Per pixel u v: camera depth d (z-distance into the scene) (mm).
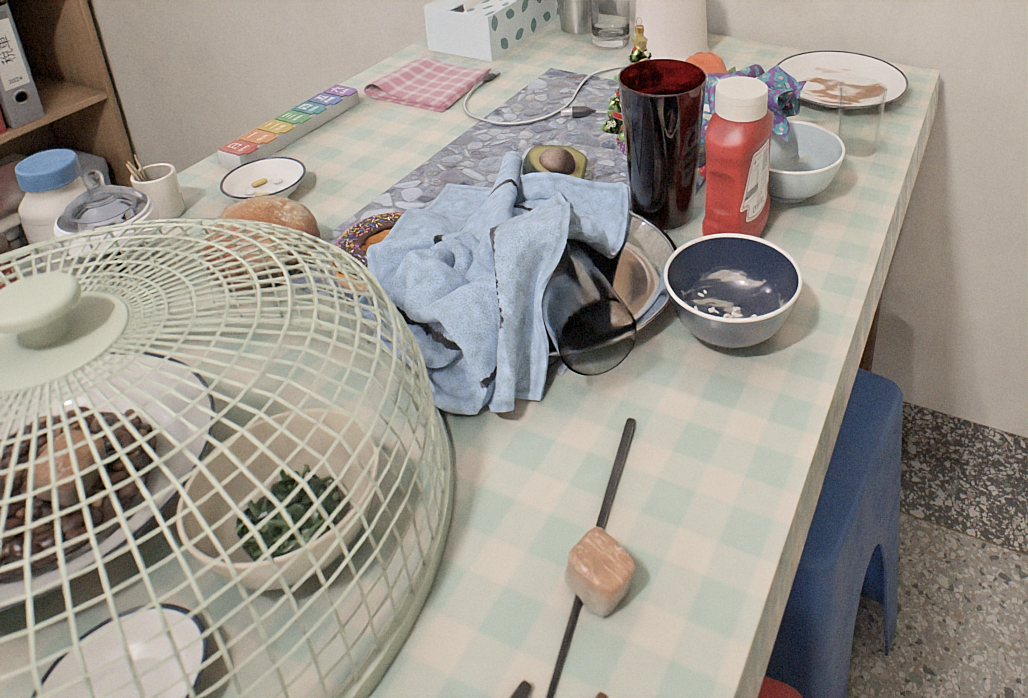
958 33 1219
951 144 1287
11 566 371
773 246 746
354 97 1116
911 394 1493
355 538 553
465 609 511
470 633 498
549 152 891
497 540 552
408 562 538
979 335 1394
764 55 1271
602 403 657
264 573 481
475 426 637
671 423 639
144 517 549
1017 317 1354
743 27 1351
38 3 2024
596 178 950
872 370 1507
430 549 533
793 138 961
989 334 1386
